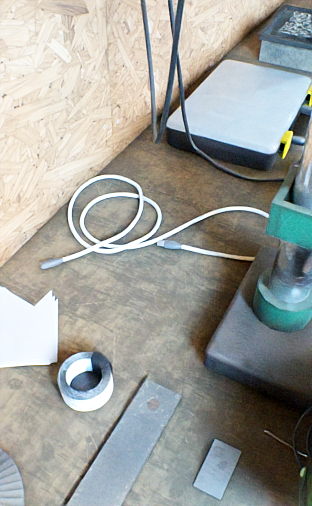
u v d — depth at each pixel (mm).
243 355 529
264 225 735
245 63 1162
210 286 647
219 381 545
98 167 827
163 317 610
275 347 537
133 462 474
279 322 541
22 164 640
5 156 603
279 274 515
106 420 511
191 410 520
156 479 467
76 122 719
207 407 523
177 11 447
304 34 1132
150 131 927
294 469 473
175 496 455
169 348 577
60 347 577
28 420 510
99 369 529
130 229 724
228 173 830
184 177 821
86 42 669
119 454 480
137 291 640
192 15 947
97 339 586
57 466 475
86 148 771
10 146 605
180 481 466
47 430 502
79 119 723
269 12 1425
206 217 747
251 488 460
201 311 617
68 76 661
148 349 576
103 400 518
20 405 522
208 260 681
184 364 561
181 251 694
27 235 708
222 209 753
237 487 461
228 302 628
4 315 606
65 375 520
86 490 454
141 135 917
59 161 715
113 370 555
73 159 748
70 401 509
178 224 735
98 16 671
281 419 512
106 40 711
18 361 559
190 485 463
